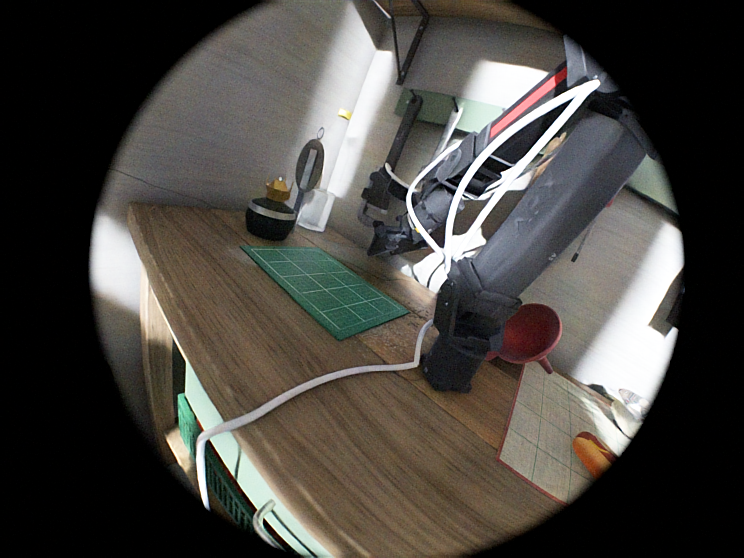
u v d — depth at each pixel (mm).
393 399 261
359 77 700
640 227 409
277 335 281
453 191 449
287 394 210
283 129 616
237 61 458
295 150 672
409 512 162
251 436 182
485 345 296
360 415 228
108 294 462
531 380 401
